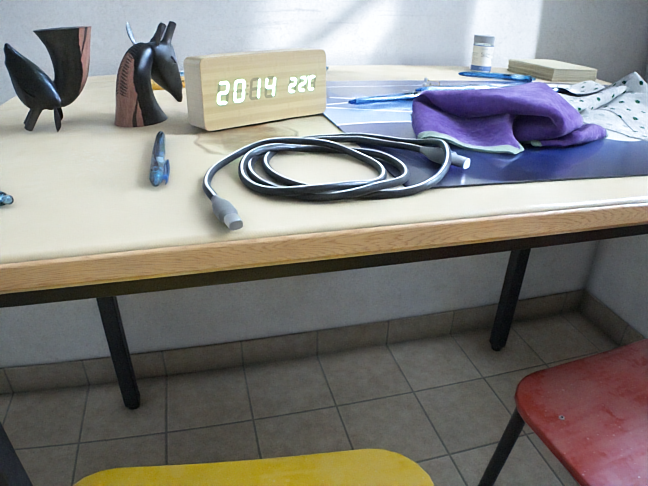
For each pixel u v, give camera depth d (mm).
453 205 319
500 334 1295
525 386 579
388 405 1150
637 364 610
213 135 459
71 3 795
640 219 351
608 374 595
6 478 379
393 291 1282
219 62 446
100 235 273
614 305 1356
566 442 500
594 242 1389
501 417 1113
